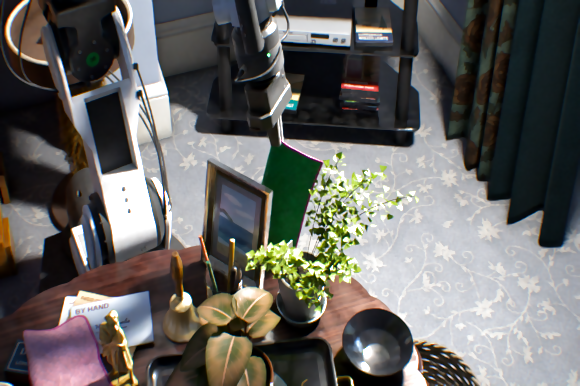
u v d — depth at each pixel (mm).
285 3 2940
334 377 1530
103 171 1882
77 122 1791
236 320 1401
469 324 2502
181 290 1601
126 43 1847
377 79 3004
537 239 2735
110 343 1505
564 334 2478
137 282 1732
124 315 1664
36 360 1559
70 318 1657
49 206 2835
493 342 2458
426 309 2540
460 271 2642
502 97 2727
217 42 2866
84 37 1775
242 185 1651
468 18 2787
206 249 1751
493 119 2773
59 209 2792
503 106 2645
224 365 1319
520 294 2580
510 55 2642
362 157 3002
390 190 2888
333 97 3079
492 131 2800
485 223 2783
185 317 1619
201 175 2938
